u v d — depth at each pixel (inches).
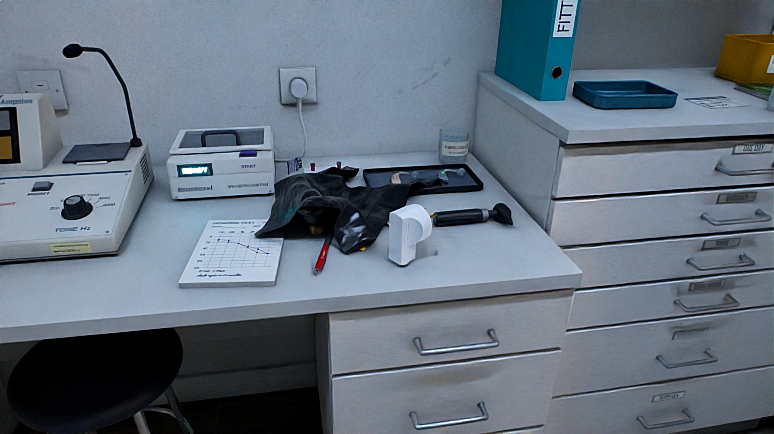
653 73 52.94
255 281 32.74
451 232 39.45
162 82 47.28
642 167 39.12
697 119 38.85
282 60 48.31
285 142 51.74
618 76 51.38
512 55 47.00
